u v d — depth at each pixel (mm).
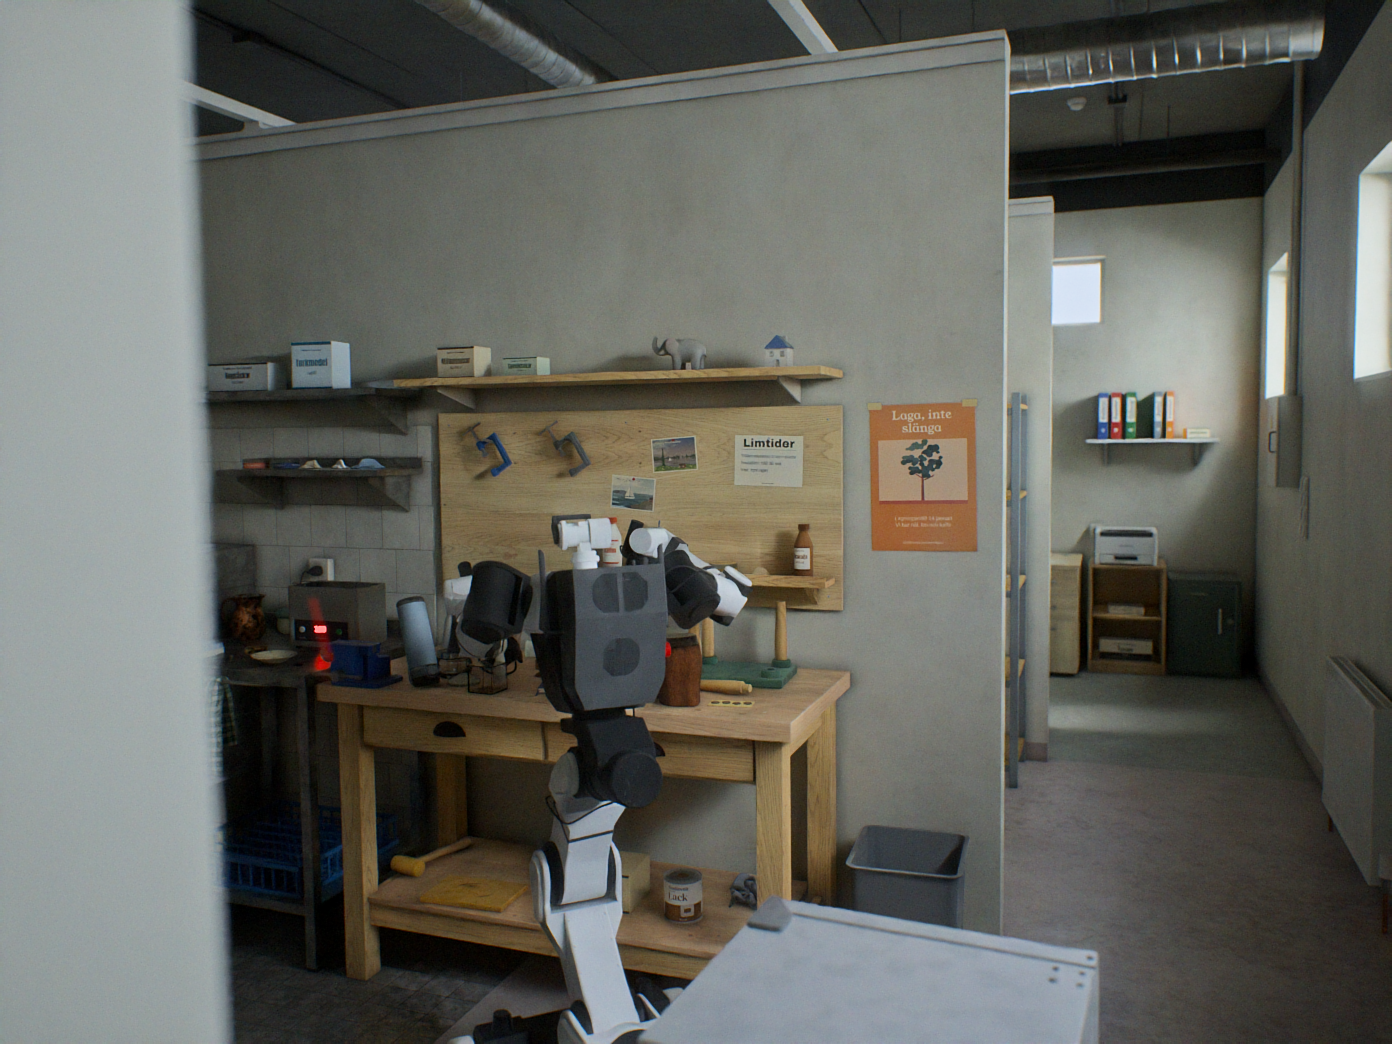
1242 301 7321
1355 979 3210
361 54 5612
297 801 4047
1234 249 7319
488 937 3130
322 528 3933
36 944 393
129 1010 431
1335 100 4849
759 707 2870
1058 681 7085
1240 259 7310
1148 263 7503
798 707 2865
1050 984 1464
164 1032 447
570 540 2444
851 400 3257
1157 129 7196
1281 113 6491
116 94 421
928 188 3144
